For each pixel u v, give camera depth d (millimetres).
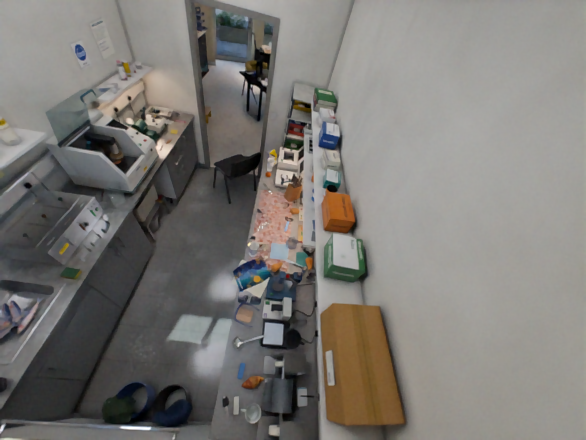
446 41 735
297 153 2723
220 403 1260
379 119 1146
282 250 1964
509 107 496
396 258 822
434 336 600
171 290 2420
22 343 1227
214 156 3923
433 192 691
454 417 505
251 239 1978
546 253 391
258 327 1549
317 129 1889
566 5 413
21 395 1201
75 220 1553
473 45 621
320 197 1372
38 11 1467
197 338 2197
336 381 688
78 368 1620
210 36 5809
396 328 758
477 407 461
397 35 1090
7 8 1298
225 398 1270
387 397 657
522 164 453
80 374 1650
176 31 2283
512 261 443
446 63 720
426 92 800
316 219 1253
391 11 1203
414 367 650
